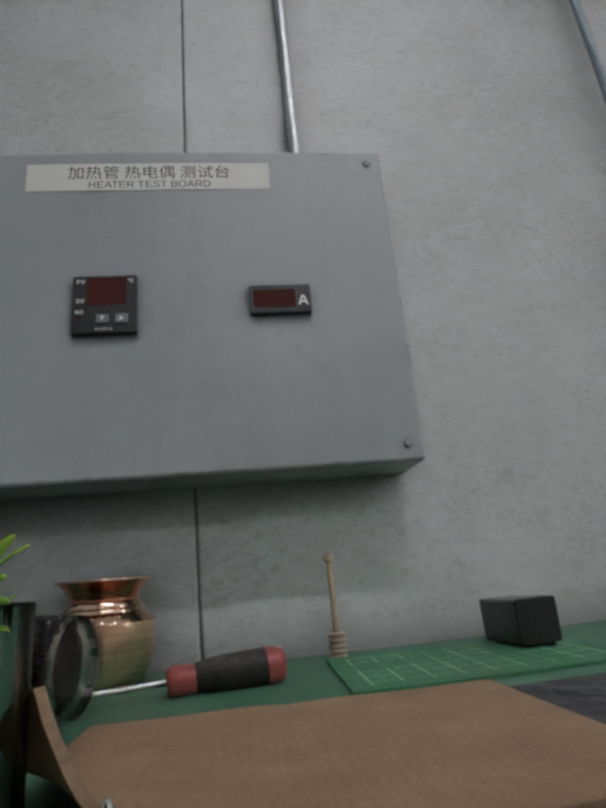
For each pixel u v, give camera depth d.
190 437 0.603
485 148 0.886
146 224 0.675
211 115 0.845
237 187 0.704
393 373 0.652
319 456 0.613
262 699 0.427
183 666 0.471
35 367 0.607
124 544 0.648
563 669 0.426
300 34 0.917
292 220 0.699
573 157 0.902
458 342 0.775
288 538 0.671
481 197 0.855
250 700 0.427
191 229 0.679
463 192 0.854
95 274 0.648
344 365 0.648
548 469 0.734
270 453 0.608
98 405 0.602
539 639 0.520
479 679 0.419
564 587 0.689
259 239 0.686
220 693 0.463
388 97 0.896
